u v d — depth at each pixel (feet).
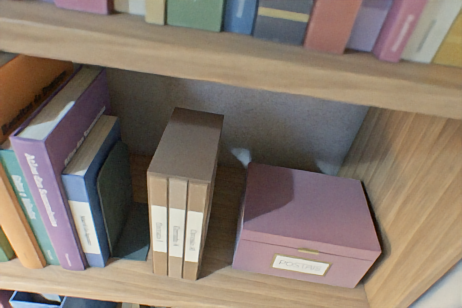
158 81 1.771
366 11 0.744
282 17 0.728
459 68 0.808
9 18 0.652
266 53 0.705
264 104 1.835
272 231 1.382
